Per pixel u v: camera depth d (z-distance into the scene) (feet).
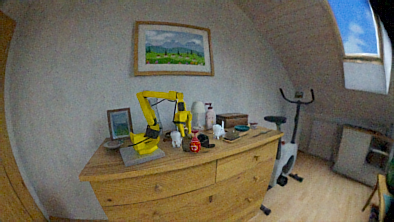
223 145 1.905
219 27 3.097
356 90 1.673
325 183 2.928
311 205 2.374
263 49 3.857
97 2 1.804
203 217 1.931
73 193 2.417
